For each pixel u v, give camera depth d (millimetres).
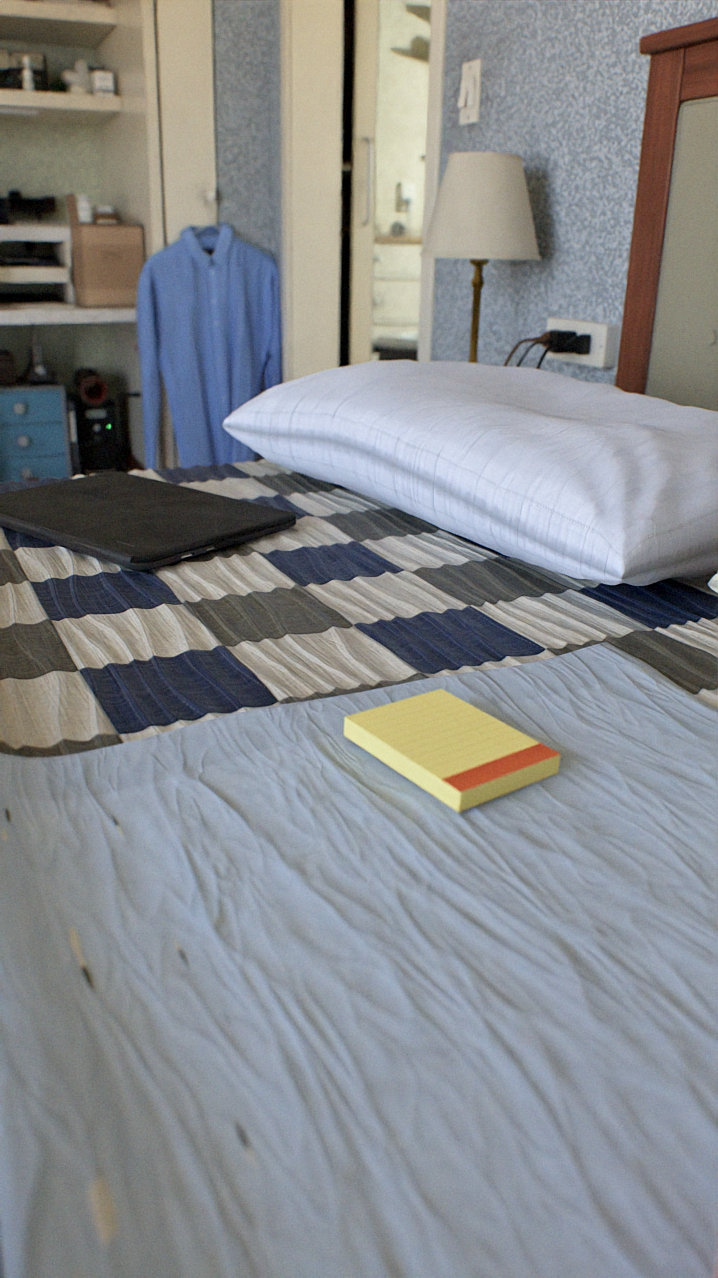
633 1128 320
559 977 388
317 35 2783
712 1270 274
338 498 1126
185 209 2975
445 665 687
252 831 482
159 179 2914
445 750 534
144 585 832
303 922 417
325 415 1066
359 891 439
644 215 1455
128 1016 360
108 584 827
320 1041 354
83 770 531
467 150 1969
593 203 1627
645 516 745
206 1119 320
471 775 510
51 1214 266
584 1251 279
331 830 484
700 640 742
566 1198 296
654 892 441
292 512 1001
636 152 1509
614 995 379
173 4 2755
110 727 586
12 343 3698
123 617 763
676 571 779
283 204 2959
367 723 561
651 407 1077
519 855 467
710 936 413
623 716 609
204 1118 320
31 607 774
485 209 1629
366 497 1137
